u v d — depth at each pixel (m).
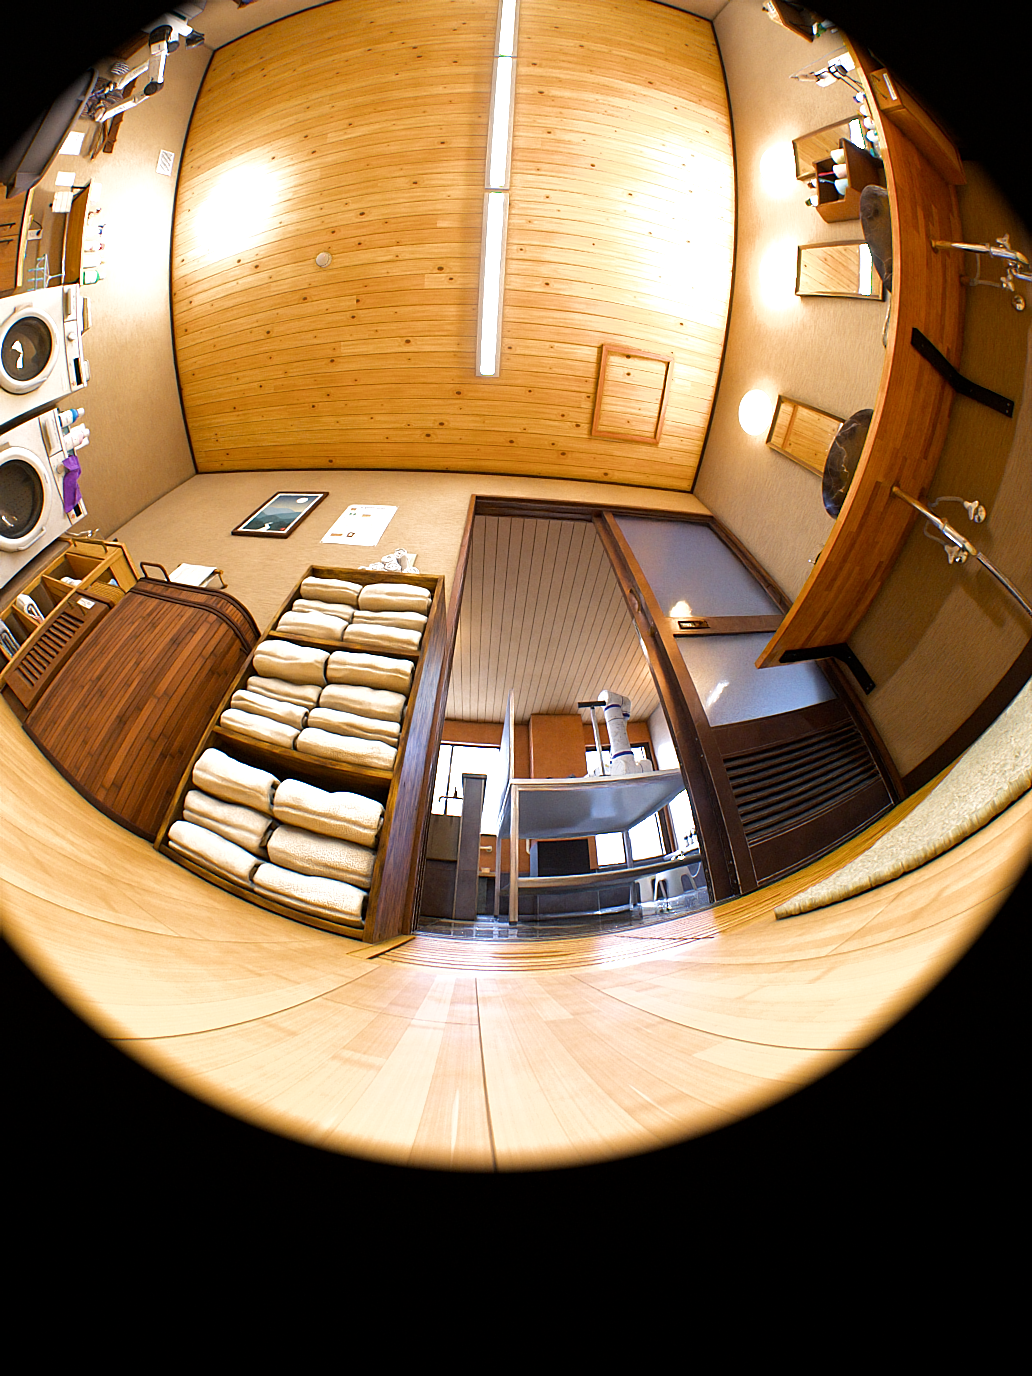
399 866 0.458
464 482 2.311
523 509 2.140
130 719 0.399
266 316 1.824
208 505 1.940
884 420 0.499
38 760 0.162
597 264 1.657
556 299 1.808
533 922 1.028
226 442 2.341
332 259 1.647
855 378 0.850
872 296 0.597
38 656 0.415
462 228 1.569
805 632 0.909
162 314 1.581
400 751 0.556
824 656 0.964
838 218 0.554
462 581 1.521
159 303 1.503
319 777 0.559
